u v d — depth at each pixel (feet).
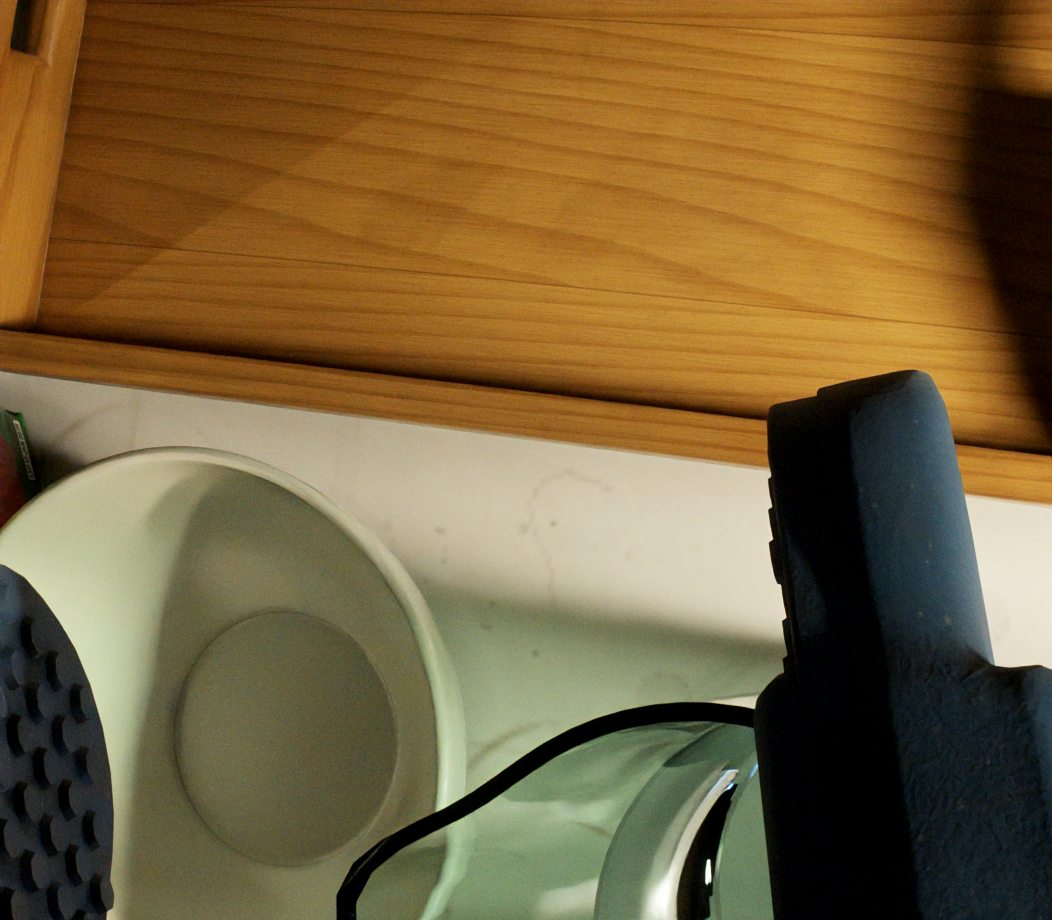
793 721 0.390
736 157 1.795
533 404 1.756
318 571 1.878
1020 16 1.710
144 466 1.784
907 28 1.745
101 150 2.035
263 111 1.970
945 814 0.365
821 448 0.428
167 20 2.016
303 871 1.900
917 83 1.740
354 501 1.944
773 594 1.793
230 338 1.968
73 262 2.040
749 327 1.783
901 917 0.355
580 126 1.850
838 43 1.767
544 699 1.865
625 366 1.822
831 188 1.763
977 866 0.357
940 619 0.395
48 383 2.078
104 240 2.027
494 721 1.881
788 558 0.412
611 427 1.729
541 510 1.876
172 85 2.009
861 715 0.386
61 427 2.069
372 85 1.929
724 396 1.788
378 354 1.910
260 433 1.985
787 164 1.778
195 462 1.761
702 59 1.812
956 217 1.722
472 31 1.894
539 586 1.872
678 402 1.803
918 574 0.402
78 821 0.508
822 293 1.761
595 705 1.847
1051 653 1.703
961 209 1.721
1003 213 1.707
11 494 2.013
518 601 1.879
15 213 2.000
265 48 1.973
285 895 1.892
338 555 1.842
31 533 1.833
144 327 2.004
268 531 1.869
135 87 2.025
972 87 1.722
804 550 0.413
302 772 1.919
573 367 1.840
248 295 1.964
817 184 1.768
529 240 1.862
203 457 1.746
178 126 2.004
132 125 2.024
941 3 1.735
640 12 1.835
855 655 0.393
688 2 1.819
